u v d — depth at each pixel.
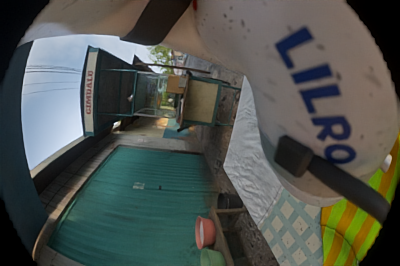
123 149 3.237
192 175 2.760
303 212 0.153
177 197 2.076
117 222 1.372
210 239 1.048
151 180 2.355
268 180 0.249
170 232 1.445
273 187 0.231
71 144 1.773
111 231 1.234
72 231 0.979
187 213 1.794
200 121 1.860
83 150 2.470
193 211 1.852
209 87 1.719
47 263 0.353
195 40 0.059
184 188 2.297
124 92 2.817
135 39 0.051
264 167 0.267
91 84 1.286
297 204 0.169
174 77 1.450
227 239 1.432
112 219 1.386
